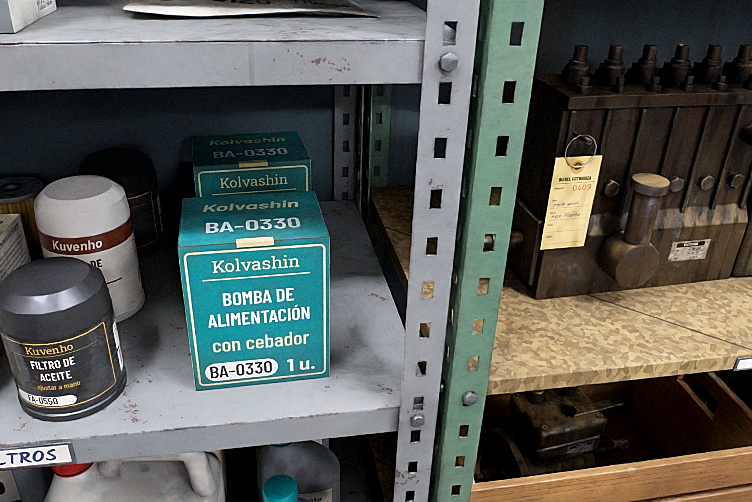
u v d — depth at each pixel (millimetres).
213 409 576
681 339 657
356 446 1083
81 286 528
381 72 440
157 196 806
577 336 657
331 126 929
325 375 617
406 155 972
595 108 622
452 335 568
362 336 679
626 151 662
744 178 715
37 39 398
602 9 918
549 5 902
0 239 640
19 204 760
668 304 715
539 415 897
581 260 703
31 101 840
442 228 503
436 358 564
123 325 681
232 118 898
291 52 423
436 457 647
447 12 425
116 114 867
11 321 511
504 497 747
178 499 704
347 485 1010
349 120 924
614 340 653
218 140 750
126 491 688
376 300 740
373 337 678
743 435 867
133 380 606
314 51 425
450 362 578
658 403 1056
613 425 1129
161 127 887
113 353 569
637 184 639
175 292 741
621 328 672
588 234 689
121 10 501
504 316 684
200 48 412
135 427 553
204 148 725
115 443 550
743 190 721
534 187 694
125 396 586
